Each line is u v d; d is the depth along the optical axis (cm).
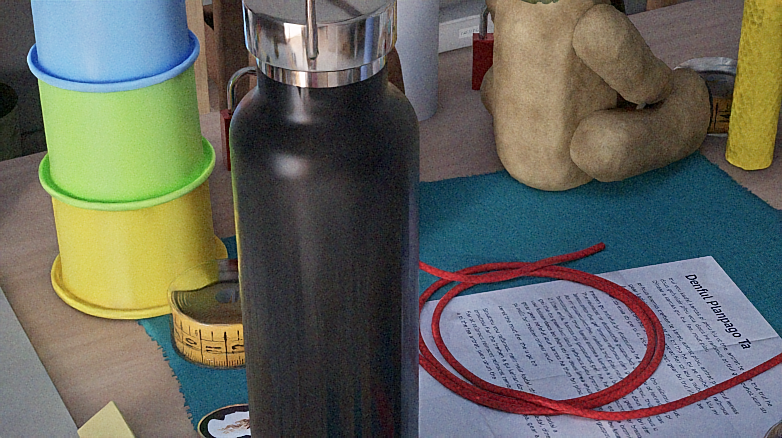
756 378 79.5
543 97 91.1
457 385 78.3
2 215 93.8
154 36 77.6
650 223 92.8
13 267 88.8
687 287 86.8
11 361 80.4
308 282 57.4
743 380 79.0
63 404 77.3
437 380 79.1
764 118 96.4
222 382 79.3
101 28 76.3
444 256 89.7
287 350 59.5
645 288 86.7
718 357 81.1
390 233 57.3
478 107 106.2
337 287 57.5
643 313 83.8
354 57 53.6
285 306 58.4
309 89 54.4
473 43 106.6
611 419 76.3
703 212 93.9
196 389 78.8
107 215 81.3
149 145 79.9
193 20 209.0
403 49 101.3
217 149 101.0
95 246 82.5
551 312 84.7
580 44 88.4
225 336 79.2
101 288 83.9
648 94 90.8
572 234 91.7
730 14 119.8
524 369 80.2
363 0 54.2
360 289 57.8
